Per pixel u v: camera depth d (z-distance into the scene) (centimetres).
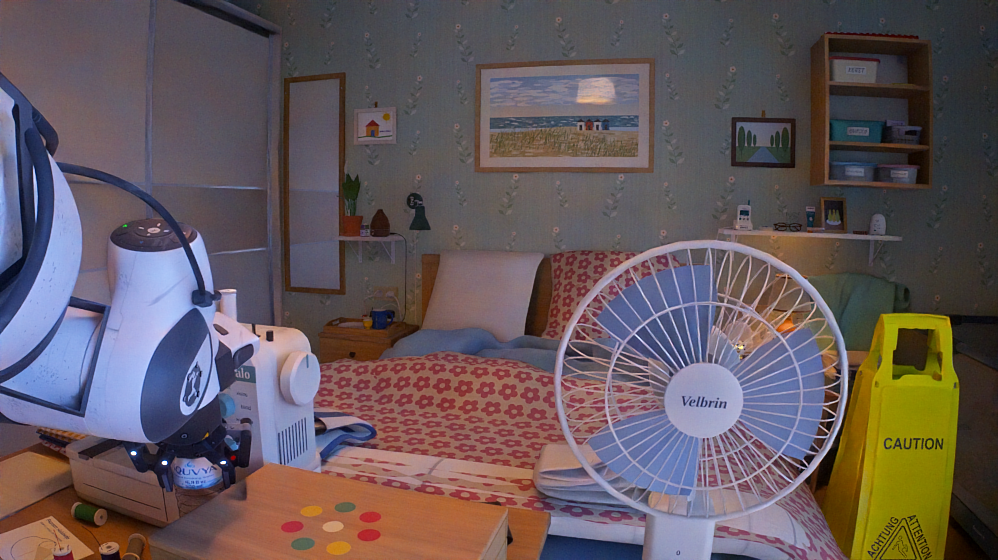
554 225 293.1
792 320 266.1
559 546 111.2
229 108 292.1
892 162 245.2
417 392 183.1
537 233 295.8
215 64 278.4
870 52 240.6
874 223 240.8
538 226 295.3
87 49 199.1
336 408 177.3
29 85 176.3
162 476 59.2
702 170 270.9
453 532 53.8
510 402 175.0
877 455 128.0
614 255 271.8
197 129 270.2
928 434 125.1
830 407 225.3
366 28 309.4
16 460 89.7
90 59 201.2
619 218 284.0
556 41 283.0
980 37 226.0
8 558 62.2
